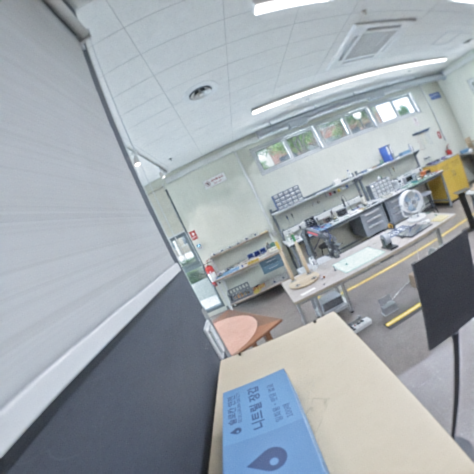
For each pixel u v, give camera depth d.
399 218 3.852
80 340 0.244
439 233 2.138
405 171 4.358
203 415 0.462
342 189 4.233
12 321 0.171
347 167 4.368
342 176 4.391
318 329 0.596
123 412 0.270
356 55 2.344
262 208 4.455
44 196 0.287
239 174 4.401
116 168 0.594
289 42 1.787
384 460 0.208
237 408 0.355
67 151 0.385
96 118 0.580
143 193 0.788
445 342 1.466
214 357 0.715
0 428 0.099
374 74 3.241
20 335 0.173
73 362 0.213
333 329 0.563
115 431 0.236
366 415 0.294
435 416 0.991
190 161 4.350
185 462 0.313
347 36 1.861
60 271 0.268
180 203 4.468
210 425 0.462
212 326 0.848
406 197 2.225
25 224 0.235
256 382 0.403
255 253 4.516
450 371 1.209
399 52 2.506
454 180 3.896
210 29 1.315
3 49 0.227
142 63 1.384
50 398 0.162
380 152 4.260
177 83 1.836
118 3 0.795
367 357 0.414
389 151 4.038
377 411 0.290
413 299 2.213
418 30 1.873
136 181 0.768
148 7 0.917
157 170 3.941
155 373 0.393
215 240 4.550
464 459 0.140
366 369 0.386
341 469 0.227
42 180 0.292
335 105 3.896
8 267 0.190
